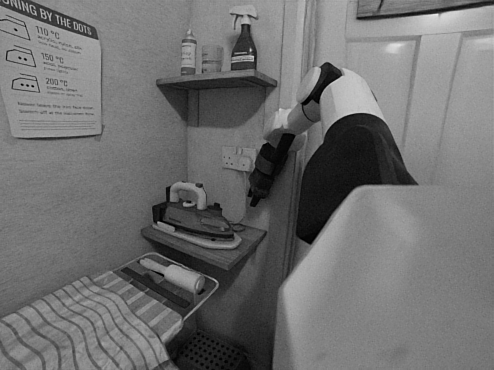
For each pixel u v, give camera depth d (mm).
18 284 490
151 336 425
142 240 830
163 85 778
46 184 514
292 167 770
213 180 945
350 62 701
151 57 720
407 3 575
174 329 457
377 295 60
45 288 542
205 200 765
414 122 649
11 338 393
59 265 566
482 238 57
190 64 761
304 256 112
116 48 607
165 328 455
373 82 679
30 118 460
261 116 785
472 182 610
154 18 692
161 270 621
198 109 905
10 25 409
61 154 535
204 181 968
